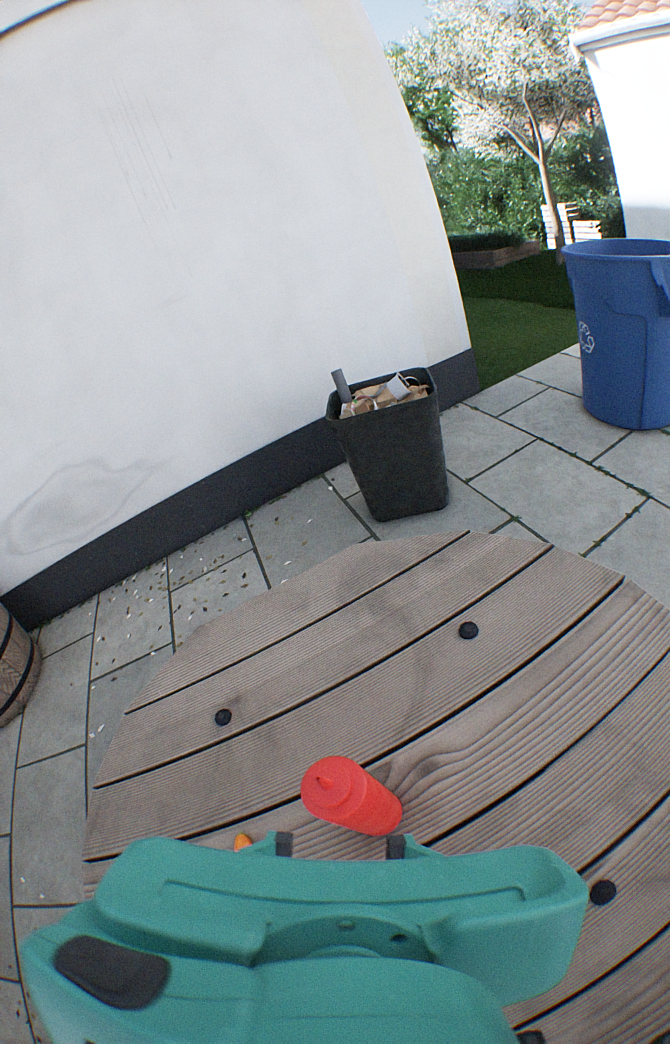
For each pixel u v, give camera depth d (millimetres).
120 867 101
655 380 1255
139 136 1021
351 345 1767
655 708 308
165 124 1032
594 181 3707
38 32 560
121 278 1278
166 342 1466
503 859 120
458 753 370
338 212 1451
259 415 1763
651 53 1038
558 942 63
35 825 834
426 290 1763
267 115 1142
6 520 1489
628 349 1249
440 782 350
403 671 480
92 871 323
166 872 106
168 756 466
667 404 1306
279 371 1703
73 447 1496
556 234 4030
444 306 1837
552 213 3870
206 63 935
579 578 484
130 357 1435
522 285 3841
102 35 697
